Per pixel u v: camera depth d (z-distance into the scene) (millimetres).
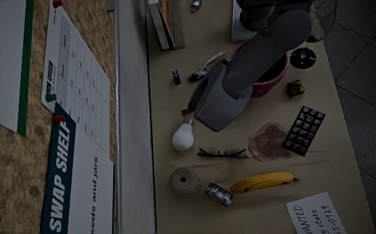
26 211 289
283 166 873
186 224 884
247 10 1001
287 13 564
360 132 1678
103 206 471
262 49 604
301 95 925
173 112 1004
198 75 1008
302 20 564
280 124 912
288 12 564
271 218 838
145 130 930
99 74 527
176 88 1029
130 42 875
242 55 629
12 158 279
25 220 286
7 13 295
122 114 710
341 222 795
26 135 304
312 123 886
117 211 530
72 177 383
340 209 807
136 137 812
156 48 1097
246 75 631
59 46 392
